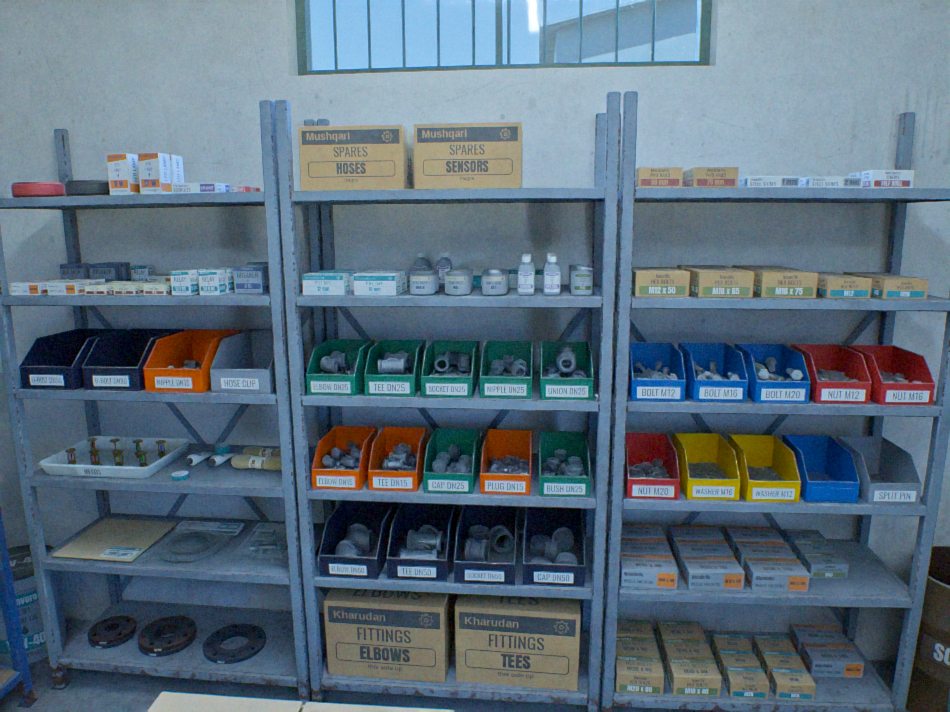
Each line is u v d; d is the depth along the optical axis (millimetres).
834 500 1932
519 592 2060
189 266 2388
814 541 2224
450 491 2029
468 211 2261
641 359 2137
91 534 2387
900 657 2005
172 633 2442
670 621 2396
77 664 2272
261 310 2395
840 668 2167
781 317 2232
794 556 2106
